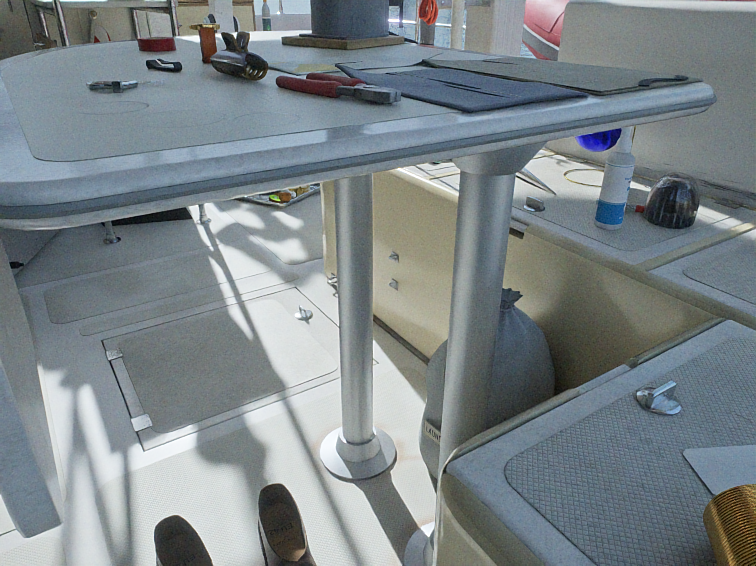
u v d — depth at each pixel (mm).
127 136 418
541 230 984
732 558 364
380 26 1087
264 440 1152
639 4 1177
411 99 564
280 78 618
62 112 496
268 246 2014
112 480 1057
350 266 902
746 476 481
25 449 390
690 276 820
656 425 539
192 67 778
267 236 2095
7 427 377
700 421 545
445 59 883
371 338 987
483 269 633
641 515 447
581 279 922
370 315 962
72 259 1909
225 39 672
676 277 820
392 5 3540
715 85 1088
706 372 614
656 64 1174
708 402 570
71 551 925
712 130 1114
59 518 435
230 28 3247
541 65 805
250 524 972
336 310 1621
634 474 485
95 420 1205
